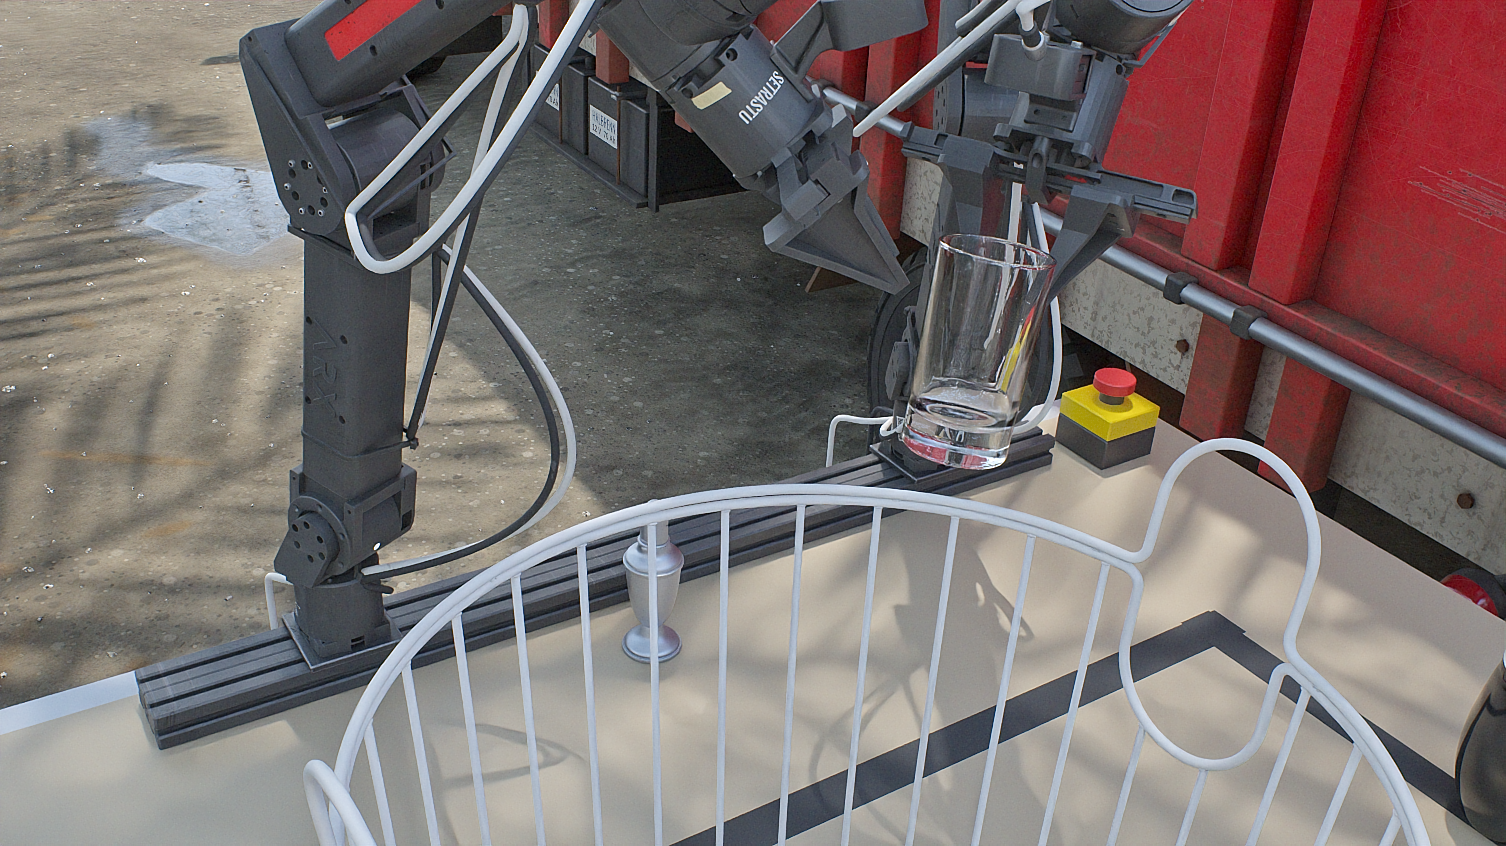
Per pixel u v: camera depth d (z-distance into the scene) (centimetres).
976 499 132.5
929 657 111.6
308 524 96.2
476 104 467.9
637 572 105.5
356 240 75.2
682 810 95.8
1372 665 113.5
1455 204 137.0
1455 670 113.5
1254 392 176.8
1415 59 137.3
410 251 66.6
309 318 89.6
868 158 227.9
